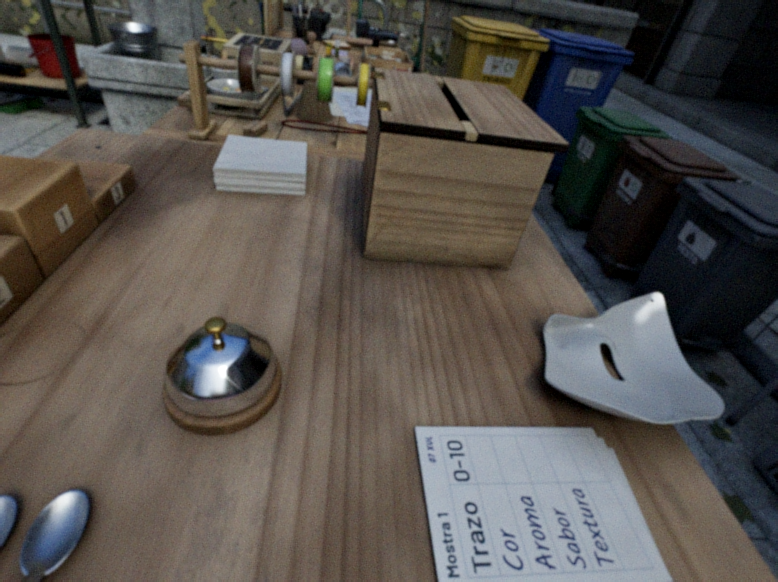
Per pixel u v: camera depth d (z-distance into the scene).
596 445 0.322
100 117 2.875
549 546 0.259
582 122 2.389
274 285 0.425
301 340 0.371
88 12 2.666
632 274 2.087
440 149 0.407
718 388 1.601
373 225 0.458
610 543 0.265
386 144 0.402
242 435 0.293
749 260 1.399
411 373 0.358
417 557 0.247
